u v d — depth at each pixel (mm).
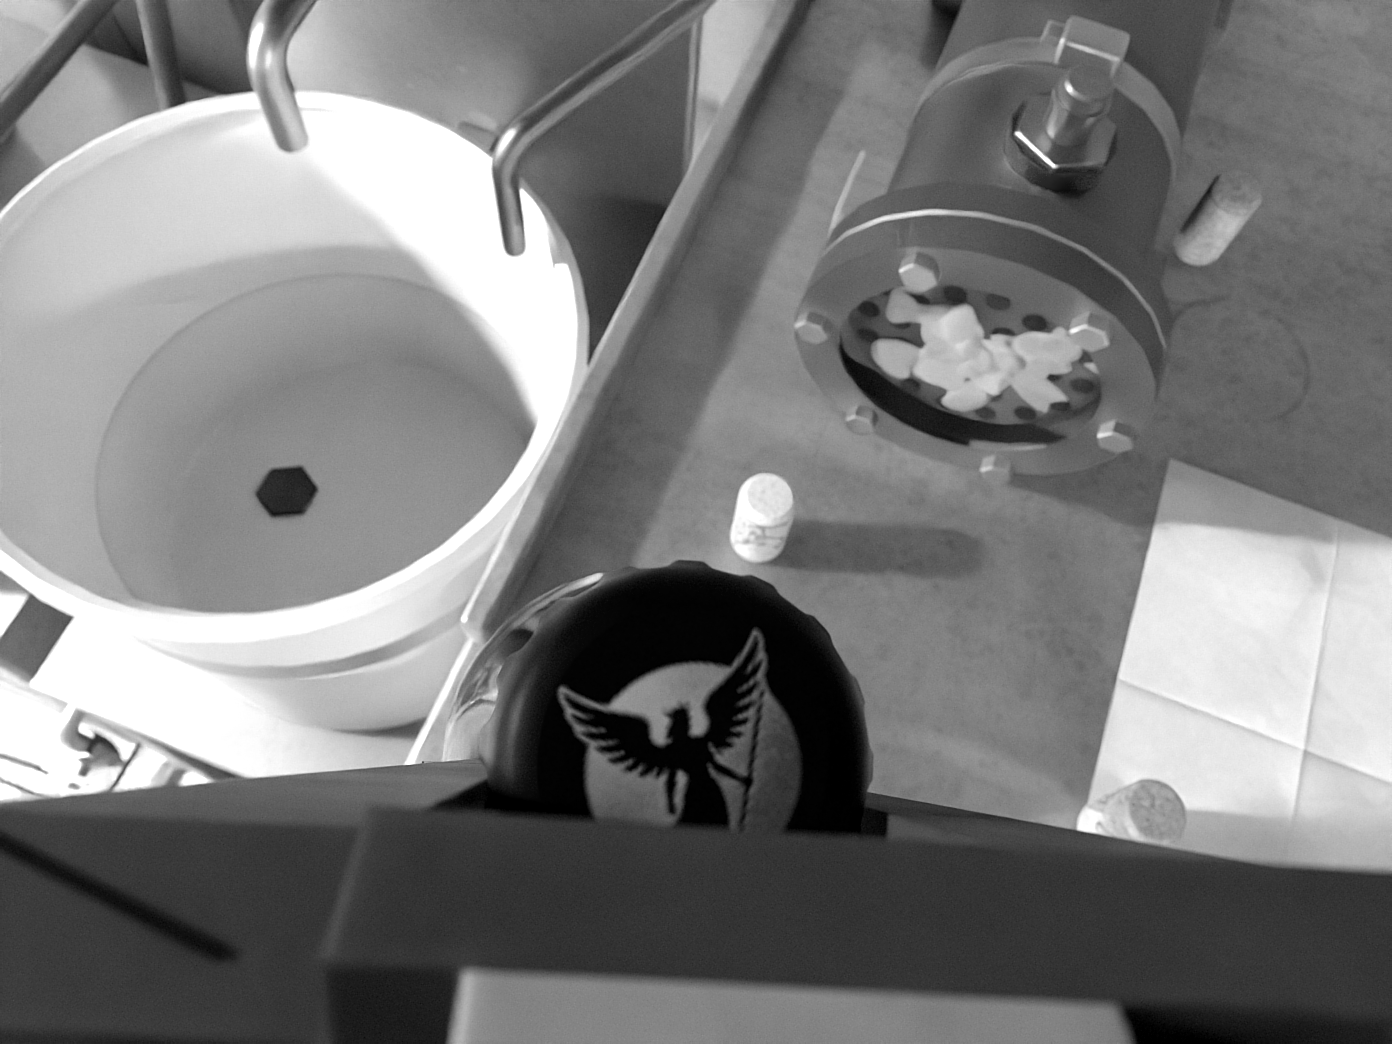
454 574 574
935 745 435
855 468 481
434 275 786
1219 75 589
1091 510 481
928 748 434
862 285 383
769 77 558
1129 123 398
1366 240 551
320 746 828
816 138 554
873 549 466
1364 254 547
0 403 628
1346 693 453
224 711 833
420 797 68
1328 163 569
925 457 462
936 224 359
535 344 736
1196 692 449
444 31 716
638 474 473
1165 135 409
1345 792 437
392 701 751
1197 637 459
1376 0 620
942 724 438
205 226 729
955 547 469
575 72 704
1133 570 470
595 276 890
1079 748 438
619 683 85
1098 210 381
